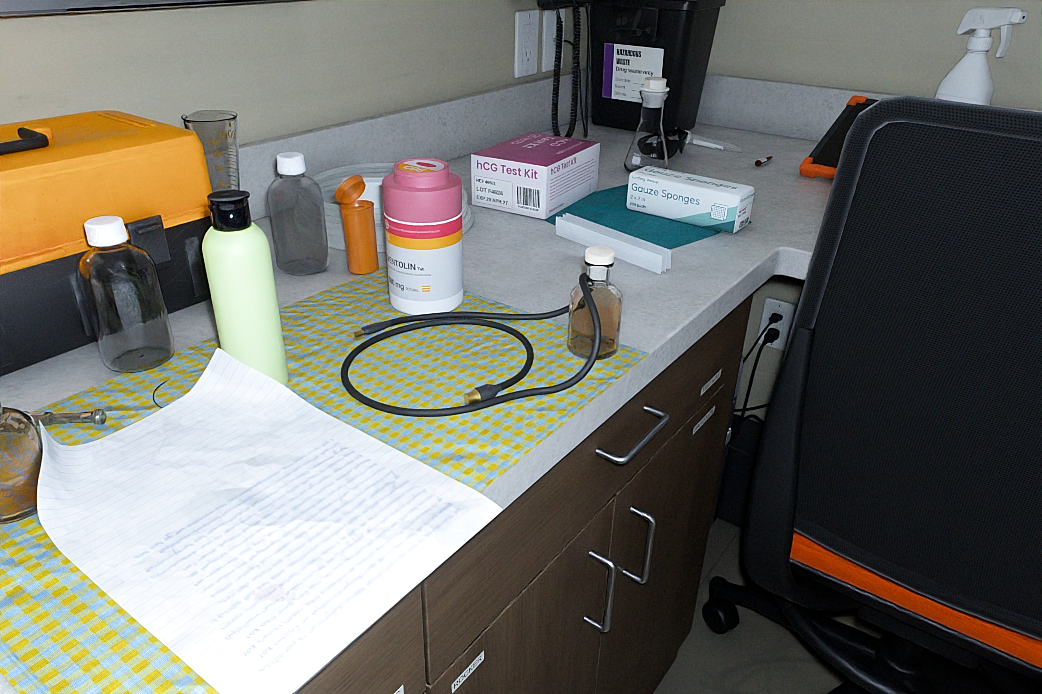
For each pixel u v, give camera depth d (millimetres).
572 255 959
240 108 1004
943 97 1290
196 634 437
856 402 884
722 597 1481
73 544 498
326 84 1103
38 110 816
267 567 482
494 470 573
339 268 909
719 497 1741
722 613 1484
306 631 439
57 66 818
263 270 611
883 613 1050
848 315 852
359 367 704
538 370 704
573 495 755
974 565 858
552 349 740
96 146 693
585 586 861
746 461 1689
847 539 942
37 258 656
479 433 614
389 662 569
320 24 1065
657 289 871
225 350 637
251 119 1022
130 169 708
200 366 701
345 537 507
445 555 498
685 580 1227
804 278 997
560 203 1099
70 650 428
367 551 496
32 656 424
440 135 1300
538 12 1440
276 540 504
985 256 724
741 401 1853
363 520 521
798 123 1510
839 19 1419
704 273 914
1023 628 844
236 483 554
